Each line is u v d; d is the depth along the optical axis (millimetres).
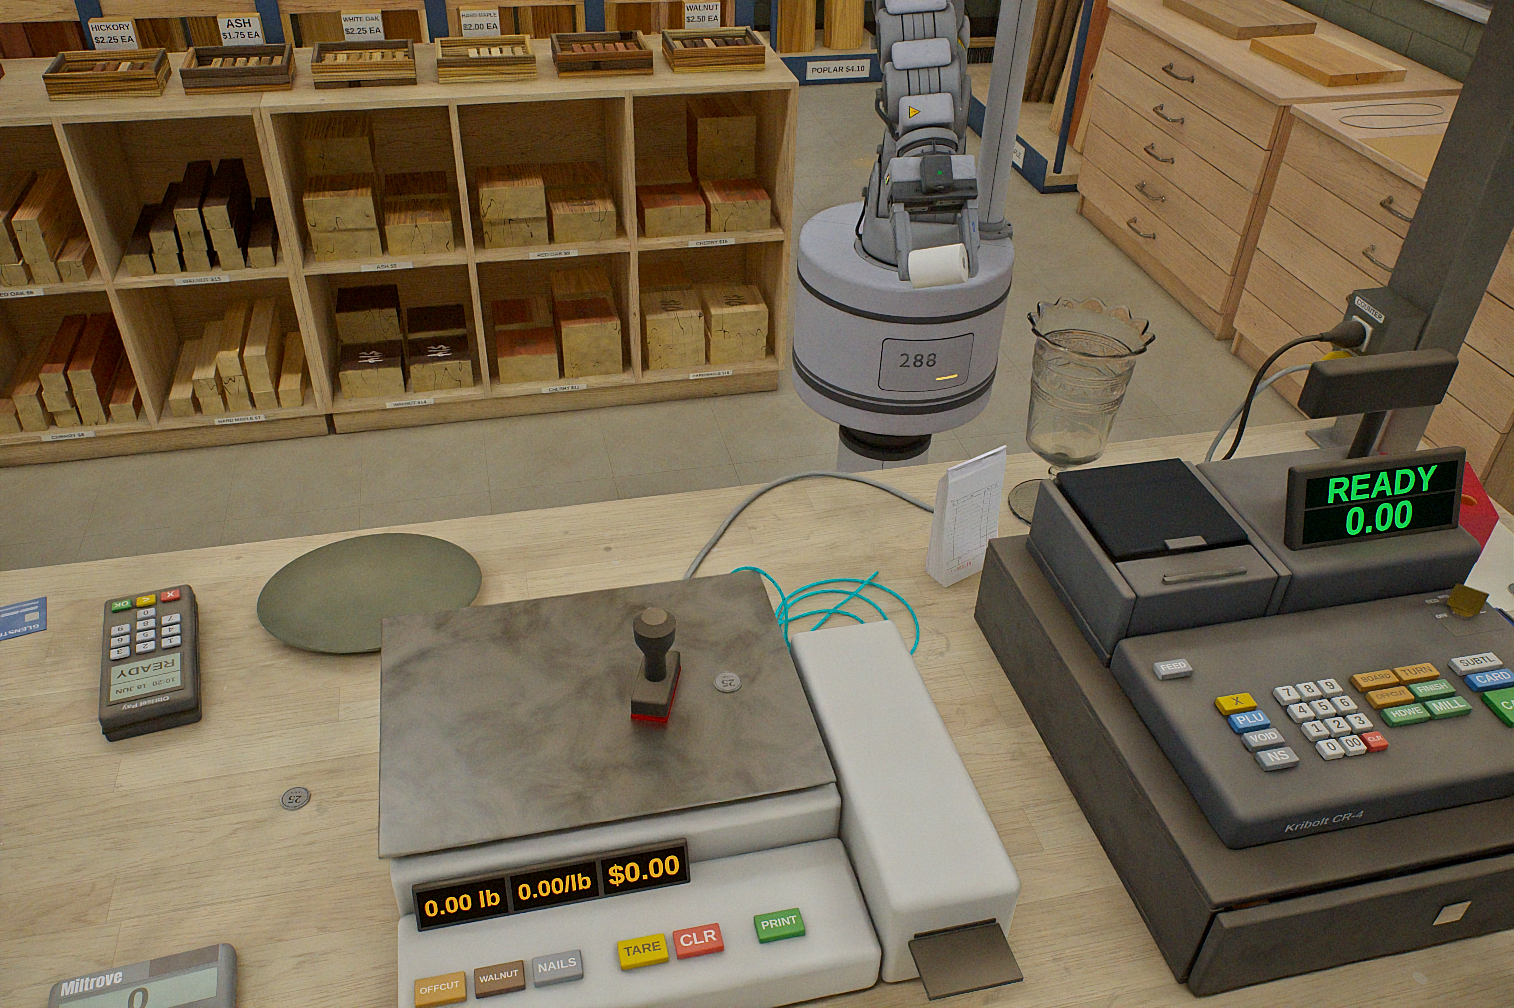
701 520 1359
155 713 1070
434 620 1050
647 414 3235
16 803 1018
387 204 2931
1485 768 901
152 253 2769
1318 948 891
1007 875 857
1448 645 1007
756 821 916
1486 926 936
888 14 1368
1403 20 3534
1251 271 3424
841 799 944
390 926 934
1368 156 2913
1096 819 1011
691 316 3159
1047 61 5057
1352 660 989
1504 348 2605
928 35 1362
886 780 924
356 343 3147
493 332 3371
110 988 863
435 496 2914
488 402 3167
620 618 1059
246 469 2981
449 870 869
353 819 1015
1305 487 1020
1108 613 1011
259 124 2597
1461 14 3312
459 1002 821
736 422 3216
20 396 2854
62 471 2952
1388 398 1094
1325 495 1026
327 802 1028
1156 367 3516
